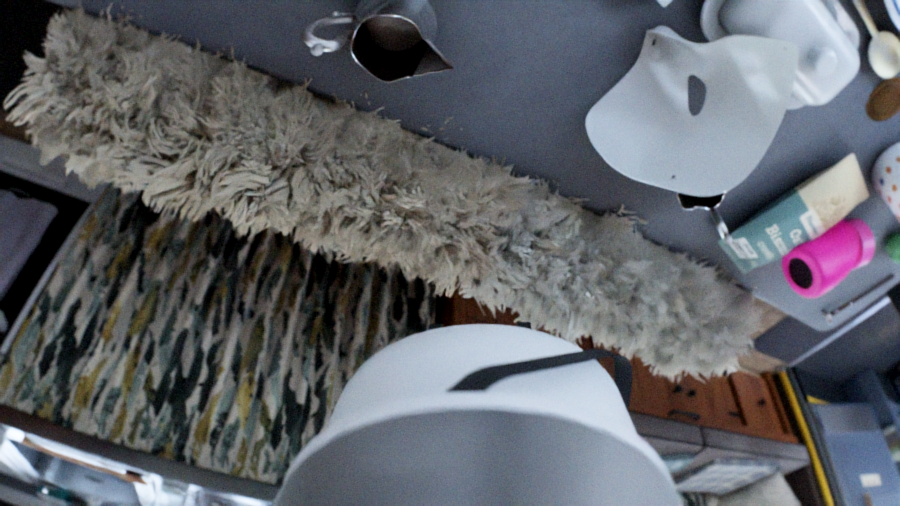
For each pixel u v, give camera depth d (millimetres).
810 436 2068
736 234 520
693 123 386
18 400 783
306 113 428
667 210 530
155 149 393
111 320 989
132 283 1072
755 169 482
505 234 509
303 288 1330
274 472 1004
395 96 430
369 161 443
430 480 55
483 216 490
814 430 2070
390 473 57
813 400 2211
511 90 426
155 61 372
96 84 351
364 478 58
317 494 59
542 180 498
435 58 349
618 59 399
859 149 451
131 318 1054
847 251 483
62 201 1181
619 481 58
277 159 412
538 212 503
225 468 946
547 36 386
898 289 1086
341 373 1261
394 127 462
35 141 359
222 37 379
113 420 883
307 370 1182
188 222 1262
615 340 610
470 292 526
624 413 102
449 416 66
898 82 378
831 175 447
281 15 368
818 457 1986
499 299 527
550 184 506
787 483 2010
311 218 456
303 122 411
